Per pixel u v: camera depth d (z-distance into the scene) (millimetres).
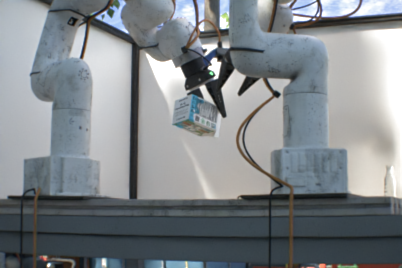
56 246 1327
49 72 1446
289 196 1151
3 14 1771
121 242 1274
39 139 1899
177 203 1242
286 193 1154
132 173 2354
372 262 1096
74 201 1325
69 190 1348
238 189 2220
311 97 1213
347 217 1112
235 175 2229
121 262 5196
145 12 1577
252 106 2235
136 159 2364
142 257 1254
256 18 1214
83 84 1417
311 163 1159
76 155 1394
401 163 2032
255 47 1205
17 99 1816
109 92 2258
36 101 1894
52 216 1327
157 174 2335
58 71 1422
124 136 2336
